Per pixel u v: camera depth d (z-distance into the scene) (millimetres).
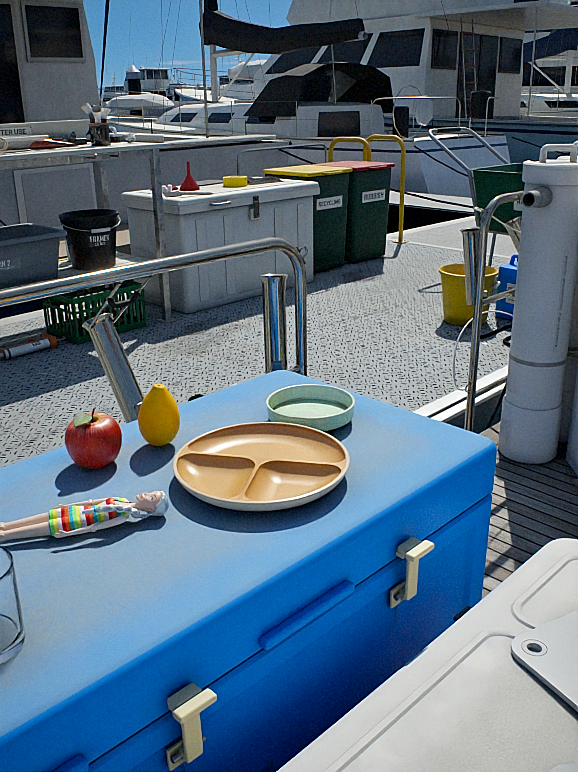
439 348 3299
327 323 3692
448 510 1038
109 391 2886
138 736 711
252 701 834
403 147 5424
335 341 3420
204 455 1016
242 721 831
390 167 4942
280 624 821
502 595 1010
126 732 694
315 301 4092
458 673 873
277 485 968
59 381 3000
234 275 4052
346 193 4714
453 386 2868
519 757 756
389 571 965
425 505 988
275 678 855
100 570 813
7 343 3490
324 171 4506
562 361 2151
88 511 867
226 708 804
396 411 1210
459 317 3595
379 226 5046
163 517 915
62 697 640
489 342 3367
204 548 851
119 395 1399
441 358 3174
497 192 4316
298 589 832
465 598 1164
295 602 834
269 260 4217
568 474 2189
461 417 2660
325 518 907
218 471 1001
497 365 3081
